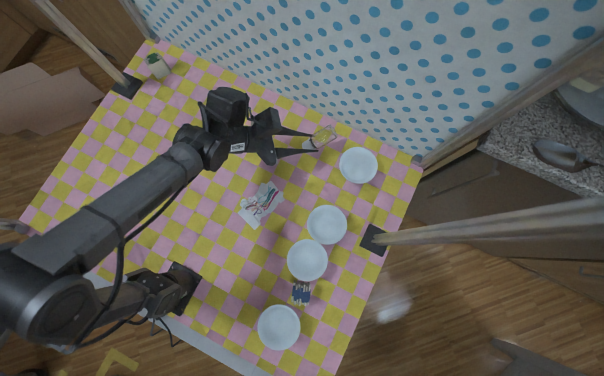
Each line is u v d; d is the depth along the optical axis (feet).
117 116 2.395
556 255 3.279
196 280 2.107
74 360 4.290
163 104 2.417
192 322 2.064
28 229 2.194
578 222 0.574
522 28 1.047
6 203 4.783
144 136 2.358
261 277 2.127
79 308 0.890
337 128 2.367
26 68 3.771
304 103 2.367
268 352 2.022
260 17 1.664
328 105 2.212
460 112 1.597
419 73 1.479
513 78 1.250
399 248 4.613
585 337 4.334
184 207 2.236
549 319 4.388
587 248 2.776
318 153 2.323
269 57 1.995
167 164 1.246
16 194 4.814
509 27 1.065
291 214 2.222
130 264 2.149
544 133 1.868
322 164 2.304
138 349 4.319
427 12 1.162
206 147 1.382
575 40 1.001
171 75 2.473
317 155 2.320
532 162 1.829
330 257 2.155
